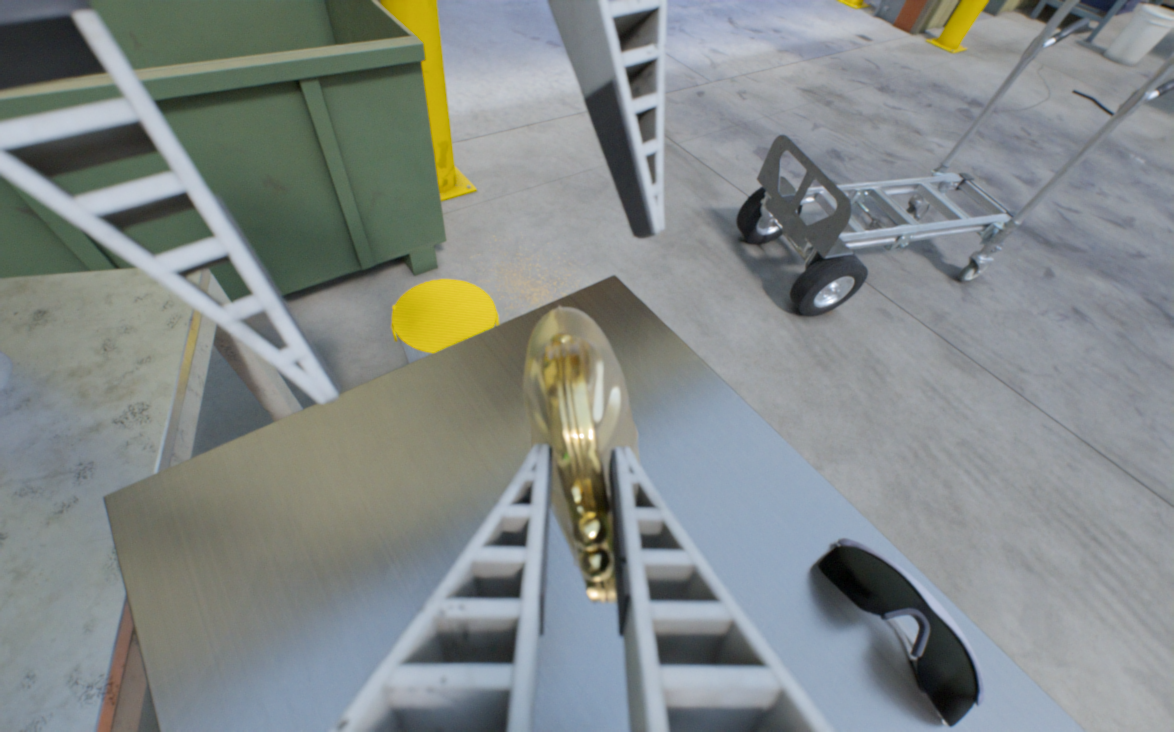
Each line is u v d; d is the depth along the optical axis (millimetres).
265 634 331
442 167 1853
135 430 446
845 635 379
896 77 3362
